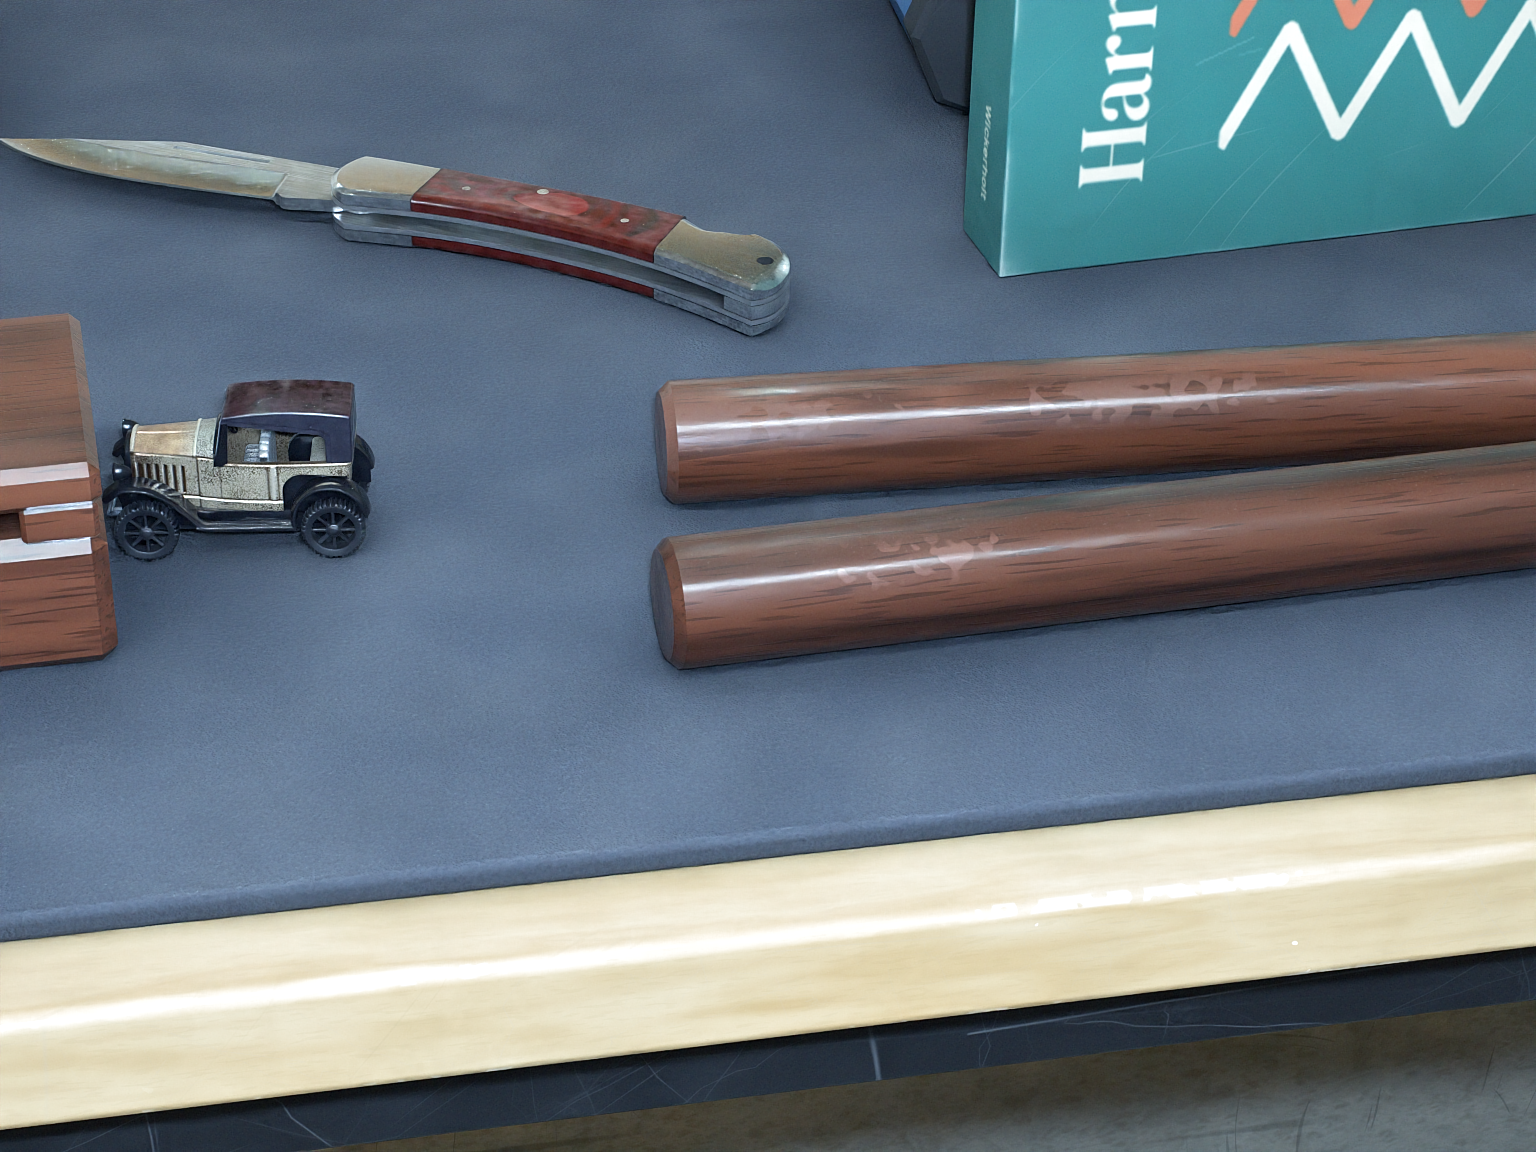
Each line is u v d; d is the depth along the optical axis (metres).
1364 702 0.603
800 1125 1.310
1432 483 0.625
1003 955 0.565
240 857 0.558
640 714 0.596
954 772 0.583
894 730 0.593
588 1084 0.611
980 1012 0.572
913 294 0.738
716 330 0.722
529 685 0.604
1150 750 0.589
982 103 0.739
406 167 0.759
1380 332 0.726
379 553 0.641
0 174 0.783
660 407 0.652
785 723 0.595
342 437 0.628
